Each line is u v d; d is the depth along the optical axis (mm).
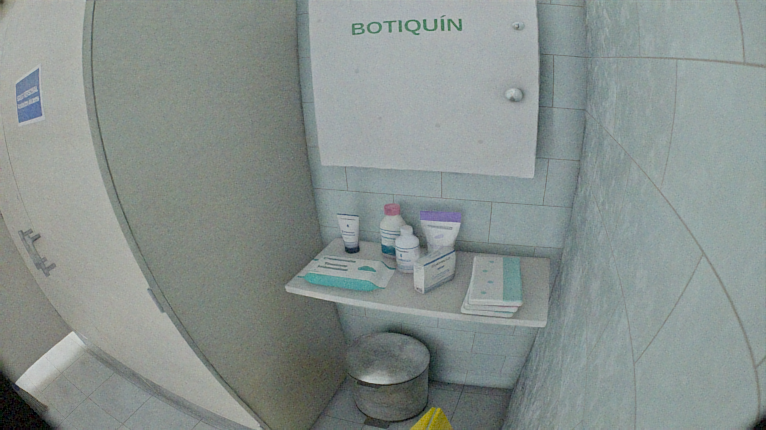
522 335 1172
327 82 775
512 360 1246
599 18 553
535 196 944
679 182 260
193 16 567
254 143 838
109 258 580
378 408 1125
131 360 980
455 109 730
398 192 1047
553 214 951
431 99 734
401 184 1034
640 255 337
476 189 981
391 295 879
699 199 217
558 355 638
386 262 1028
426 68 707
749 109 143
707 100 201
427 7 647
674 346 194
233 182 785
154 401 1126
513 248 1029
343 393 1354
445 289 896
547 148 880
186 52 584
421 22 665
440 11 644
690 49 215
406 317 1268
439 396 1331
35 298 1144
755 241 133
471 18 636
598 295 477
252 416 815
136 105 509
